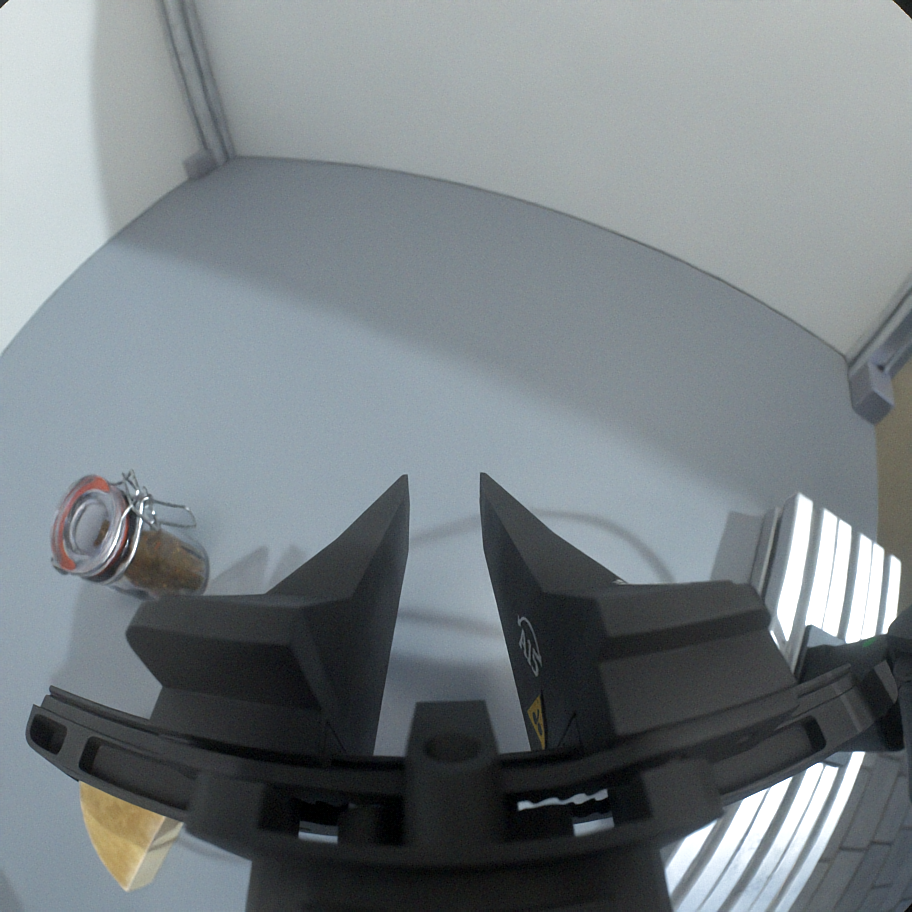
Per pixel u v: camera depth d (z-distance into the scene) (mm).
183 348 327
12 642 202
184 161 485
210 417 292
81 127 301
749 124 220
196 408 296
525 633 85
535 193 401
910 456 438
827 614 175
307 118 431
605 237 385
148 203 480
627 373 302
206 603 50
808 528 200
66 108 260
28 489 266
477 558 243
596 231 390
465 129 370
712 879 115
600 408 288
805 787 130
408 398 294
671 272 362
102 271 411
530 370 303
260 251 387
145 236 438
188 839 157
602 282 350
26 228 315
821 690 55
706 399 291
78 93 259
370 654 84
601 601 51
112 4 190
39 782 151
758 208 277
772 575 202
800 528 201
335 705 62
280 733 51
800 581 186
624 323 326
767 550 221
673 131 267
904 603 651
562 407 288
